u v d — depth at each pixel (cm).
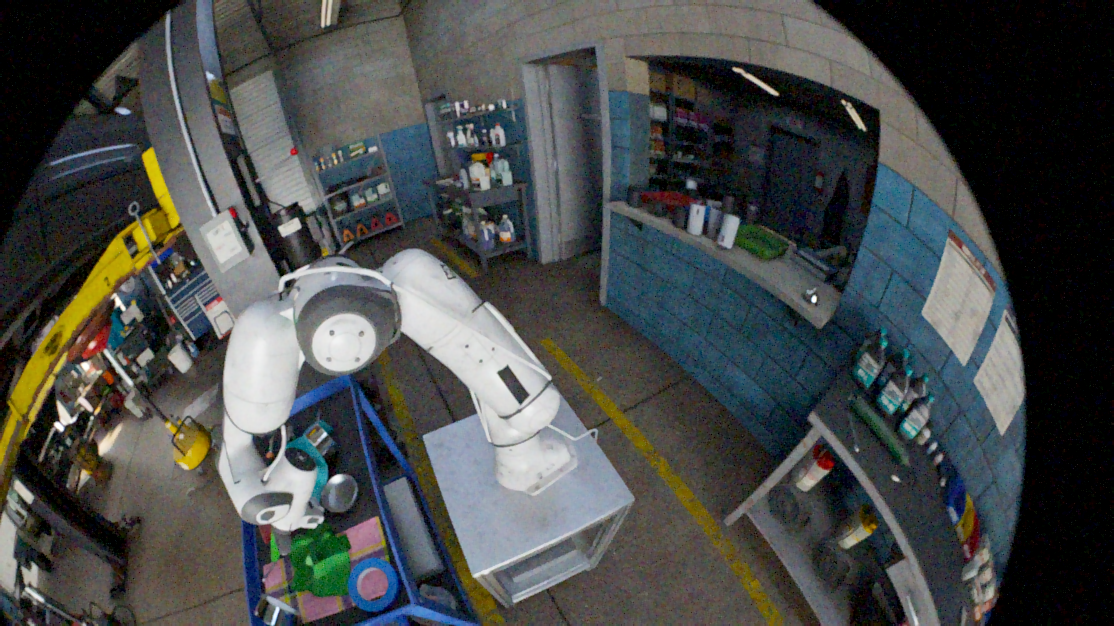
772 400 141.2
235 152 73.0
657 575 130.1
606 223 201.4
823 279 101.3
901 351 52.8
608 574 135.0
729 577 120.7
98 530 137.7
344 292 29.1
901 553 40.5
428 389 222.2
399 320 35.3
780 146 255.2
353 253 440.7
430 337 42.1
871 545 84.5
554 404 52.5
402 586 64.9
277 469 50.3
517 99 190.6
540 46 125.2
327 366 31.6
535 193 256.9
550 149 224.0
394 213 478.6
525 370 50.6
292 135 293.0
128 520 177.7
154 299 325.2
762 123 245.8
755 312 130.2
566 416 94.4
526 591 123.8
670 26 53.1
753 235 132.6
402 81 302.2
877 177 30.1
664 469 162.4
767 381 140.3
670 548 136.6
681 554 133.6
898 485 46.8
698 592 120.6
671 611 118.4
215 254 85.5
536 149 220.4
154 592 137.1
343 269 31.1
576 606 128.5
